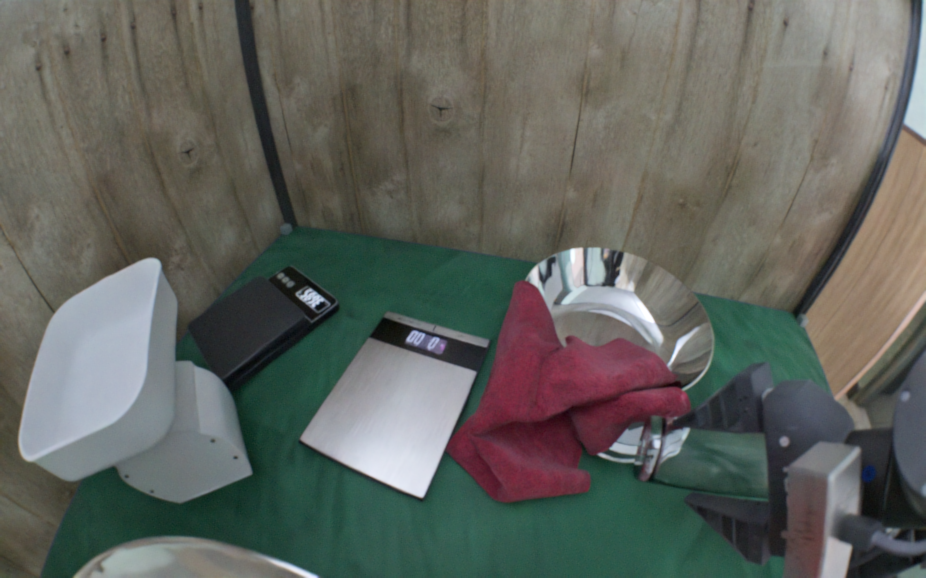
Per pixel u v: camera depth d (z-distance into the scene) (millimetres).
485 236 602
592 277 471
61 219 224
